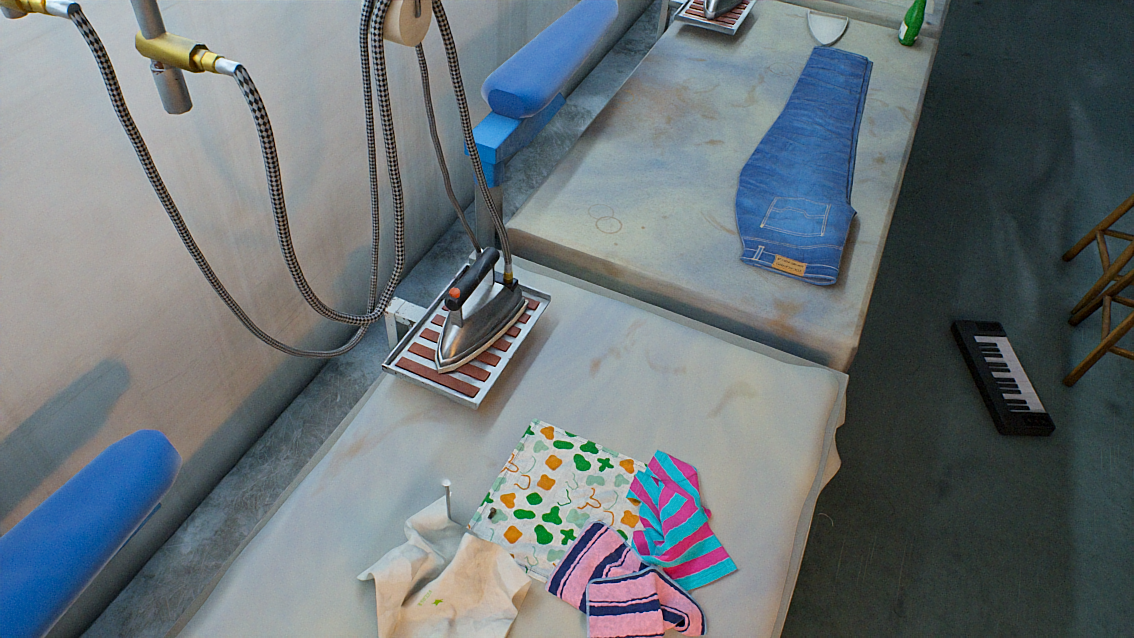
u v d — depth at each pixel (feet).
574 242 5.763
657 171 6.428
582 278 5.880
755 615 3.857
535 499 4.270
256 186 4.710
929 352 9.037
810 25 8.340
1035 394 8.536
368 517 4.146
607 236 5.825
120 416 4.330
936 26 8.612
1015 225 10.786
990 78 13.645
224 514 5.141
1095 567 7.264
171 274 4.319
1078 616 6.924
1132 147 12.345
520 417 4.648
